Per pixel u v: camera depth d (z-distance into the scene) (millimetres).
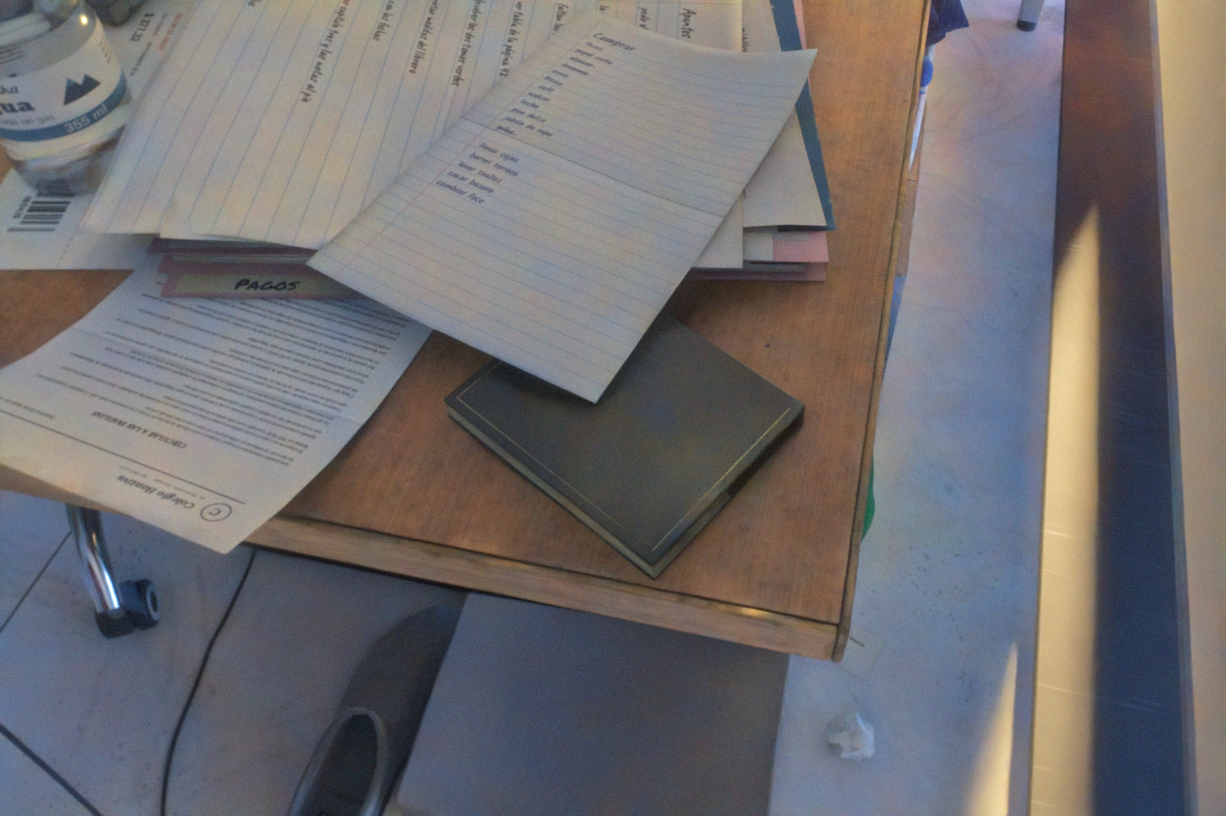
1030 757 848
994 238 1543
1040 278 1493
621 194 481
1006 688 1112
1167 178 567
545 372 418
